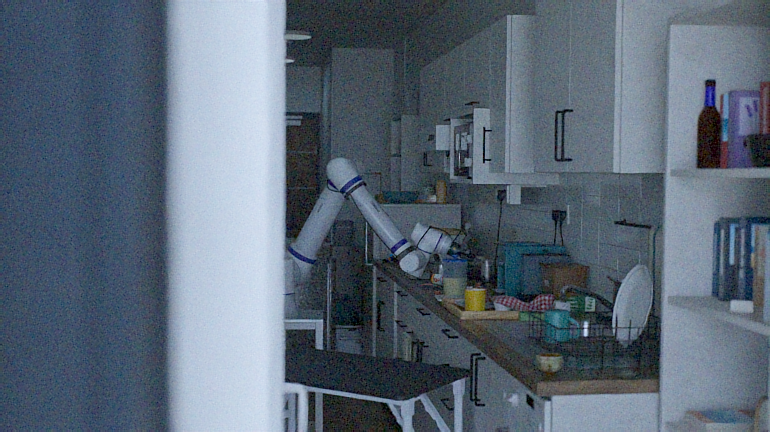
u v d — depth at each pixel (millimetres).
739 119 2350
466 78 4633
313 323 4593
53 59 416
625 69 2710
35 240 419
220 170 611
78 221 421
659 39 2719
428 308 4041
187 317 614
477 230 5790
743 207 2468
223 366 617
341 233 9273
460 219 6057
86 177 421
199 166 610
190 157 609
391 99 9430
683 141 2438
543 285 3893
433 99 5500
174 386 521
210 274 614
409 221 6012
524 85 3901
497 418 3037
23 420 422
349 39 8738
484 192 5614
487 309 3735
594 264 3786
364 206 4576
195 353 615
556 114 3132
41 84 416
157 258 513
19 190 417
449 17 6681
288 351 3690
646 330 3276
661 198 3156
